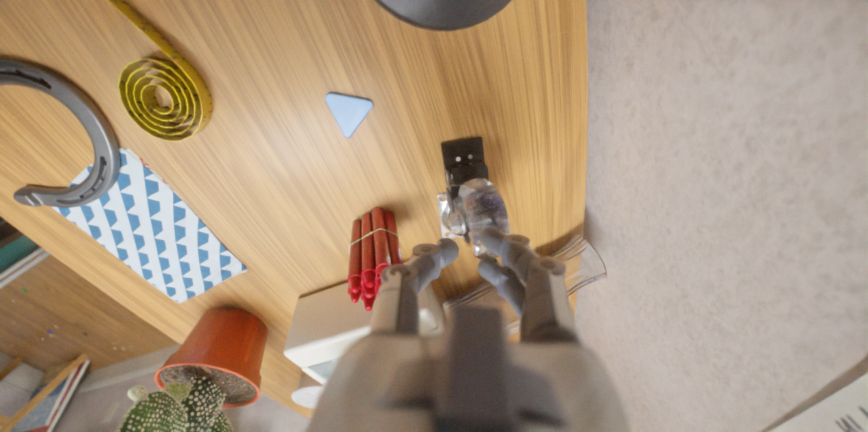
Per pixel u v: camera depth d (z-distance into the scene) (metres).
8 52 0.146
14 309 1.107
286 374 0.437
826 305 0.117
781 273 0.138
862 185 0.093
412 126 0.236
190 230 0.255
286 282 0.316
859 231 0.097
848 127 0.092
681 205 0.202
